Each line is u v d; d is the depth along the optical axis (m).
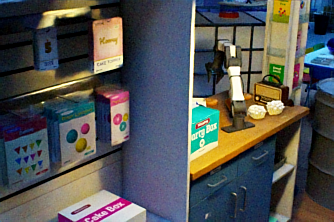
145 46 2.188
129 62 2.278
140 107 2.303
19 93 1.924
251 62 4.483
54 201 2.189
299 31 3.538
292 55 3.501
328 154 3.608
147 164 2.367
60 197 2.211
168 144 2.243
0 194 1.961
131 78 2.295
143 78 2.245
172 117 2.187
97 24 1.974
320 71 5.286
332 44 5.738
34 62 1.825
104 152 2.364
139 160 2.397
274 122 2.868
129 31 2.230
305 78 5.812
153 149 2.315
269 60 3.629
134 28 2.205
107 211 2.177
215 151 2.478
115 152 2.424
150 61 2.191
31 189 2.075
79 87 2.150
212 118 2.443
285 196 3.360
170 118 2.196
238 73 2.789
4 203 1.985
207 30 4.366
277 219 3.322
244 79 4.527
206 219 2.475
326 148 3.613
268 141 2.817
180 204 2.287
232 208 2.662
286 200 3.362
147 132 2.313
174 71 2.114
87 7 2.097
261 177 2.851
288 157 3.270
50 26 1.963
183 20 2.016
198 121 2.346
